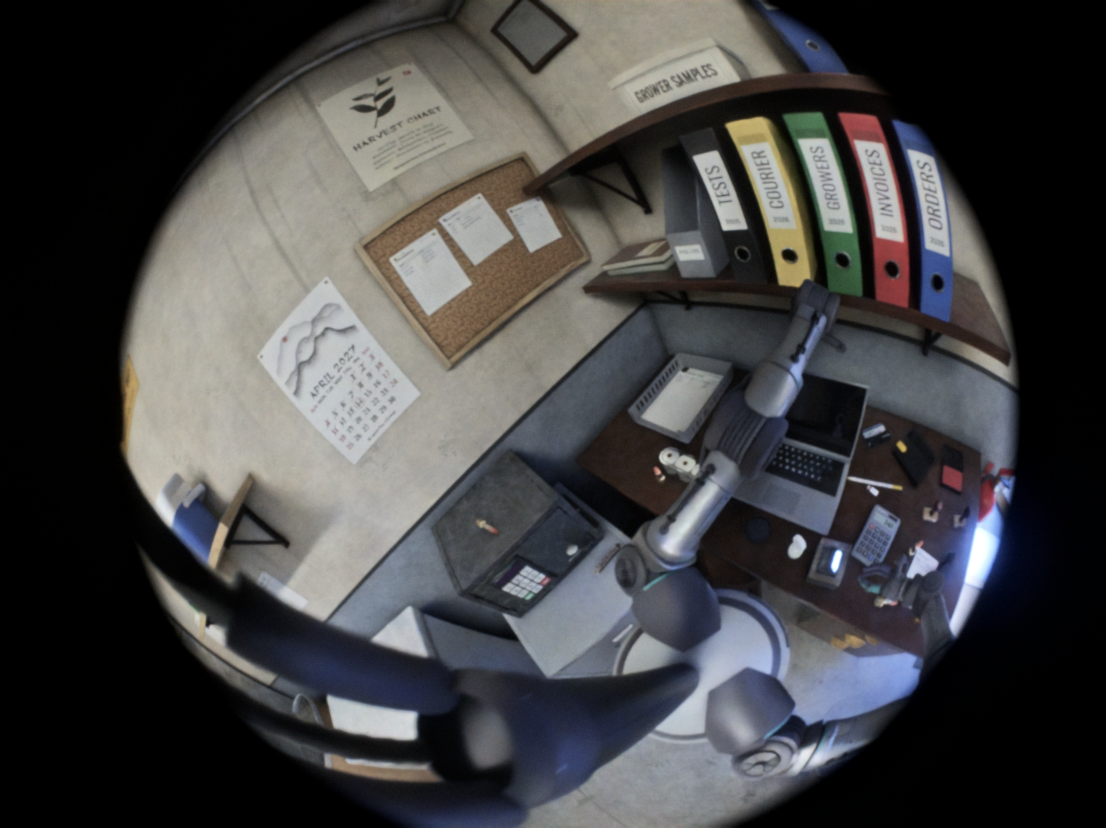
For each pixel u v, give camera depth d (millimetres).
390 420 738
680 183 549
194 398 310
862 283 296
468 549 709
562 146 760
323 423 621
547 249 852
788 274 388
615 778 471
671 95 282
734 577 753
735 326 893
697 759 431
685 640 248
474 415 884
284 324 491
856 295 292
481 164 655
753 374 299
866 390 432
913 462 361
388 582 823
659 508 800
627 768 510
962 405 212
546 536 714
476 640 914
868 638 241
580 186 850
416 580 889
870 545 354
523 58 431
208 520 295
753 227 384
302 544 614
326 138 345
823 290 265
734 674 188
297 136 271
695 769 383
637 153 628
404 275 647
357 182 480
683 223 585
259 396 482
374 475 742
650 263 721
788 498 584
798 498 566
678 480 833
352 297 593
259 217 326
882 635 184
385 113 411
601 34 275
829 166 179
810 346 266
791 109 224
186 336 249
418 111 466
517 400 954
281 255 424
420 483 833
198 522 245
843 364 608
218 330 344
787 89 119
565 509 722
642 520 1390
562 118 645
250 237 331
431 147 550
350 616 739
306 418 588
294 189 366
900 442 423
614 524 1424
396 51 260
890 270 228
